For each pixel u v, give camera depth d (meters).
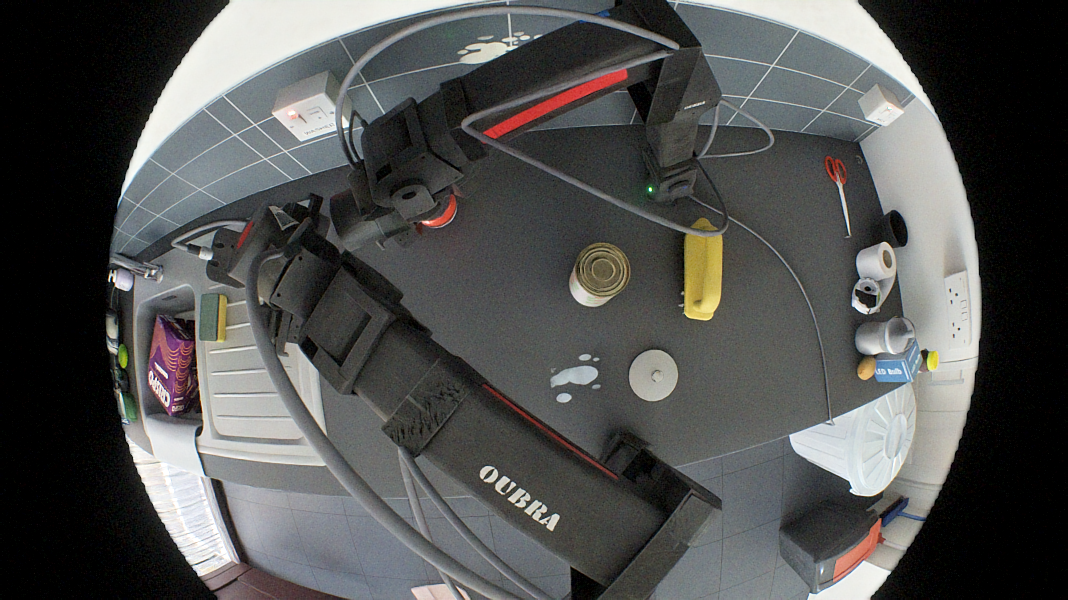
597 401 0.604
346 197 0.331
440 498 0.173
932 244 0.492
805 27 0.056
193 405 0.695
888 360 0.547
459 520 0.168
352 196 0.331
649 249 0.635
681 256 0.634
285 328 0.336
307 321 0.227
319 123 0.443
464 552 1.447
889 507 1.217
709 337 0.618
